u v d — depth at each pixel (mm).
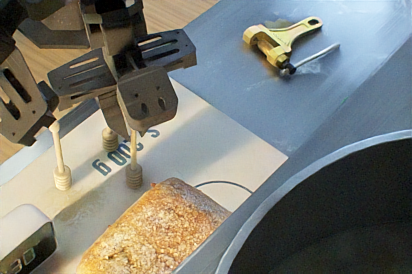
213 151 913
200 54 1039
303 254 303
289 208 263
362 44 1079
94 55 744
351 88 1017
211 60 1033
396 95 371
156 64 726
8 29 563
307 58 1033
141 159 898
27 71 576
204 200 731
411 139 271
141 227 710
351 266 300
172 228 708
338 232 310
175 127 934
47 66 1221
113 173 881
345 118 358
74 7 1231
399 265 301
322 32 1089
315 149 344
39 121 571
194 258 302
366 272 299
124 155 899
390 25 1113
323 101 997
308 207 276
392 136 268
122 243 702
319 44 1071
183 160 901
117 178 877
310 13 1115
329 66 1042
